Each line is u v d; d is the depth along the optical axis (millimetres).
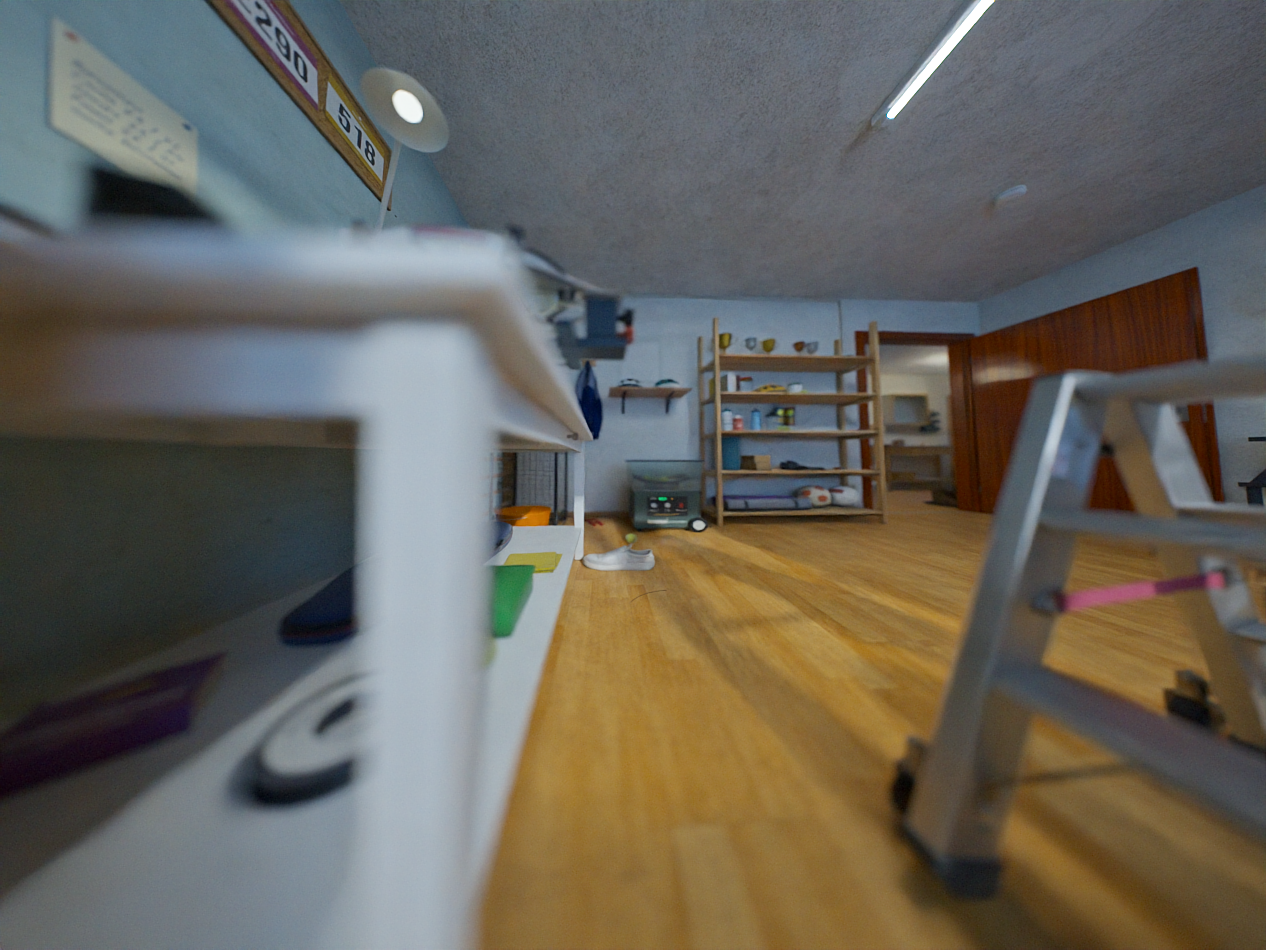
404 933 156
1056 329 2031
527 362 259
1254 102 1123
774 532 1818
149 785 281
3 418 341
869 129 1213
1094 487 1876
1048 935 283
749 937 282
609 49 975
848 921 292
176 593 536
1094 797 398
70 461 429
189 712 334
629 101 1117
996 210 1611
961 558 1343
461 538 172
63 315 172
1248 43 963
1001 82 1062
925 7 885
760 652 696
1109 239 1827
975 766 316
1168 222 1696
